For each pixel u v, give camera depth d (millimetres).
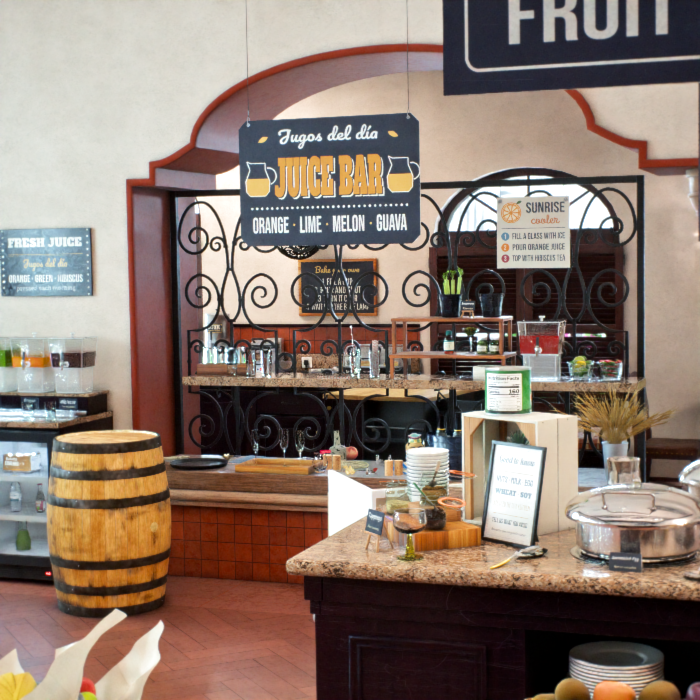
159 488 7274
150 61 8104
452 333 8080
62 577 7216
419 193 7210
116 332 8298
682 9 1412
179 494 7968
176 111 8072
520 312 10500
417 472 4879
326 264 11008
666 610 3871
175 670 6232
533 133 10416
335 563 4145
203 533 8001
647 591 3840
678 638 3879
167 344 8609
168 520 7354
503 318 7686
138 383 8258
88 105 8256
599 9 1439
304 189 7416
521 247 7907
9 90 8424
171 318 8658
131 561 7145
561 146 10354
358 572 4115
